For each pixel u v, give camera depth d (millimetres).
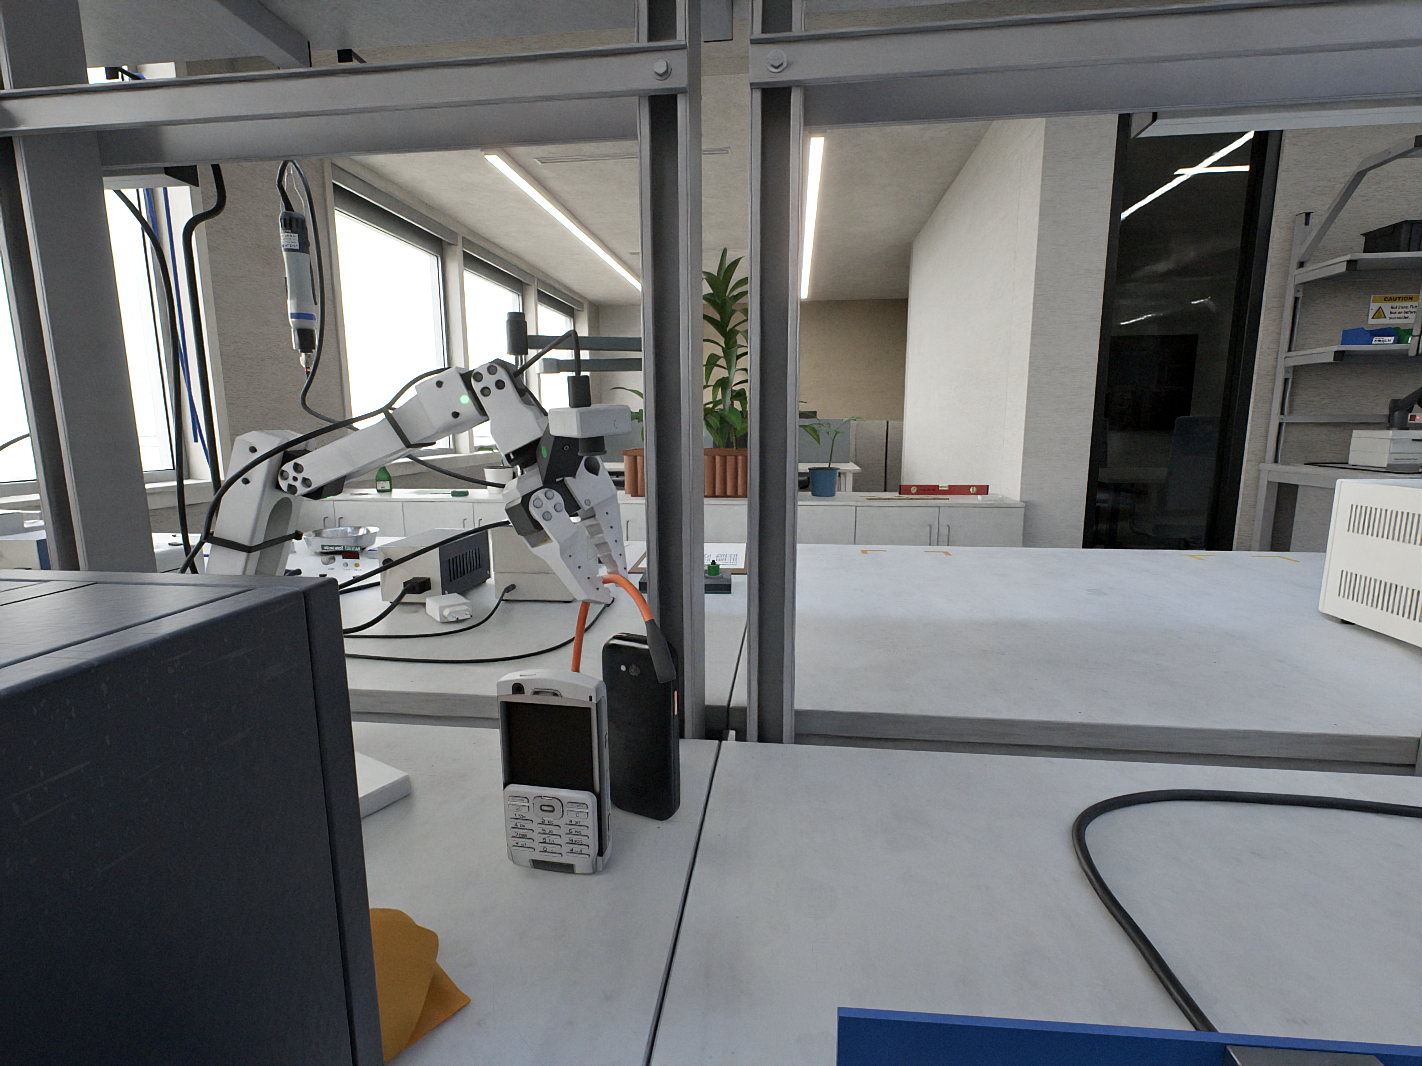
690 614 576
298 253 1079
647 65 507
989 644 836
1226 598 1045
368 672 753
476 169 4370
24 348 613
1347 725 611
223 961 89
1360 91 517
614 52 507
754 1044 301
